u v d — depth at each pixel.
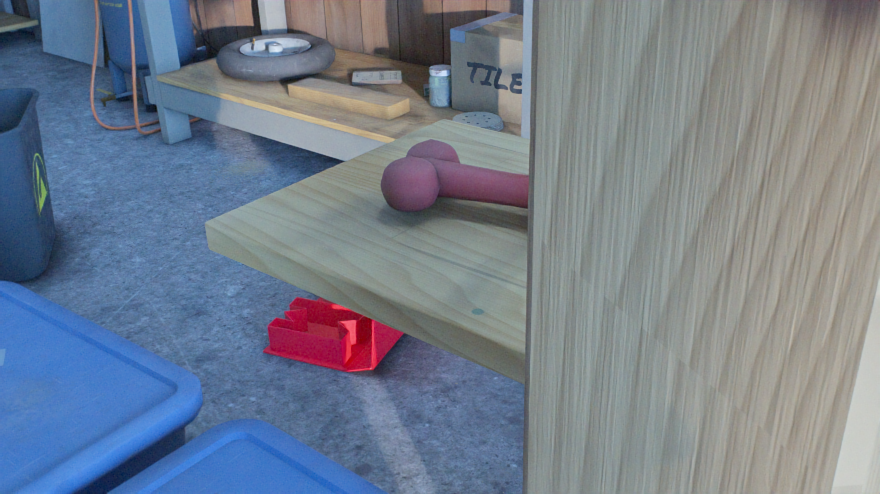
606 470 0.236
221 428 1.145
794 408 0.193
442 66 2.429
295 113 2.439
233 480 1.069
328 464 1.078
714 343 0.199
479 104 2.358
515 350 0.370
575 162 0.205
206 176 2.662
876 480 0.212
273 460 1.099
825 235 0.174
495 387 1.675
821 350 0.184
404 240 0.461
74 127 3.097
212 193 2.544
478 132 0.606
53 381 1.264
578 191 0.208
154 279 2.093
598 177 0.203
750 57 0.170
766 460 0.202
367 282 0.422
